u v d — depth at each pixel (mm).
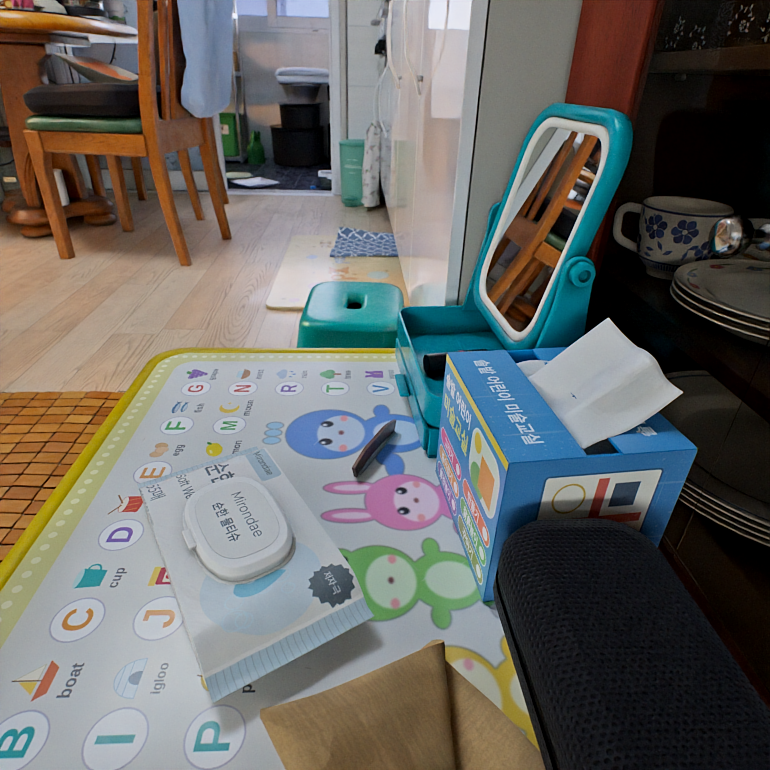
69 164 2111
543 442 310
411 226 1074
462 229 627
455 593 359
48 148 1650
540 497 310
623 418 327
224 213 2055
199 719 285
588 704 207
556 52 538
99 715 286
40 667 308
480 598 356
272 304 1490
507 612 273
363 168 2554
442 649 300
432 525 413
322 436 511
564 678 217
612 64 478
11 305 1466
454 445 402
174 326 1373
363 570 374
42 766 264
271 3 3692
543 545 275
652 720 201
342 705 245
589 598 248
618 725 199
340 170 2678
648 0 436
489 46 533
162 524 366
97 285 1617
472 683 306
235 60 3706
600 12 480
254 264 1833
